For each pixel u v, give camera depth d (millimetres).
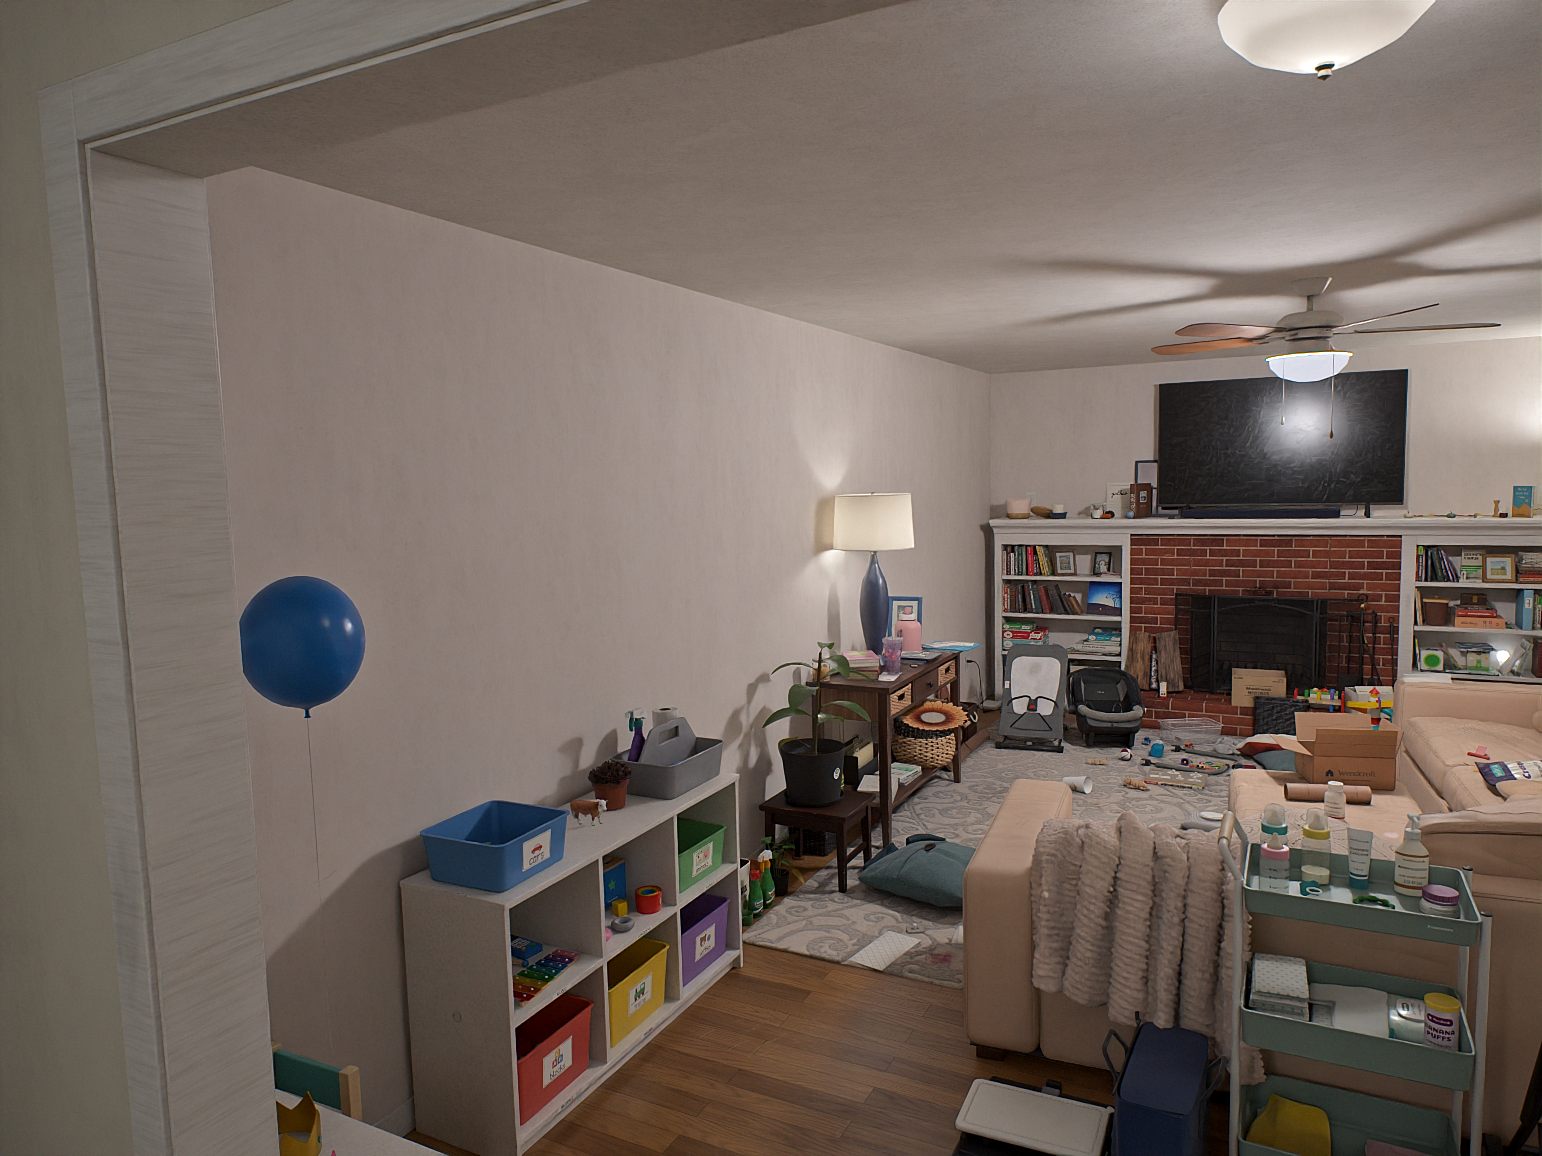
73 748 1179
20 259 1131
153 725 1125
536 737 3166
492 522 2971
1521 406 6184
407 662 2699
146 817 1121
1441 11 1635
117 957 1159
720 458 4131
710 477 4064
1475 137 2284
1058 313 4732
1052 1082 2759
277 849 2365
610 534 3482
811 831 4638
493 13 787
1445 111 2108
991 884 2903
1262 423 6684
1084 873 2747
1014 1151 2483
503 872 2559
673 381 3809
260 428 2302
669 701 3835
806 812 4221
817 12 782
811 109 2004
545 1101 2713
